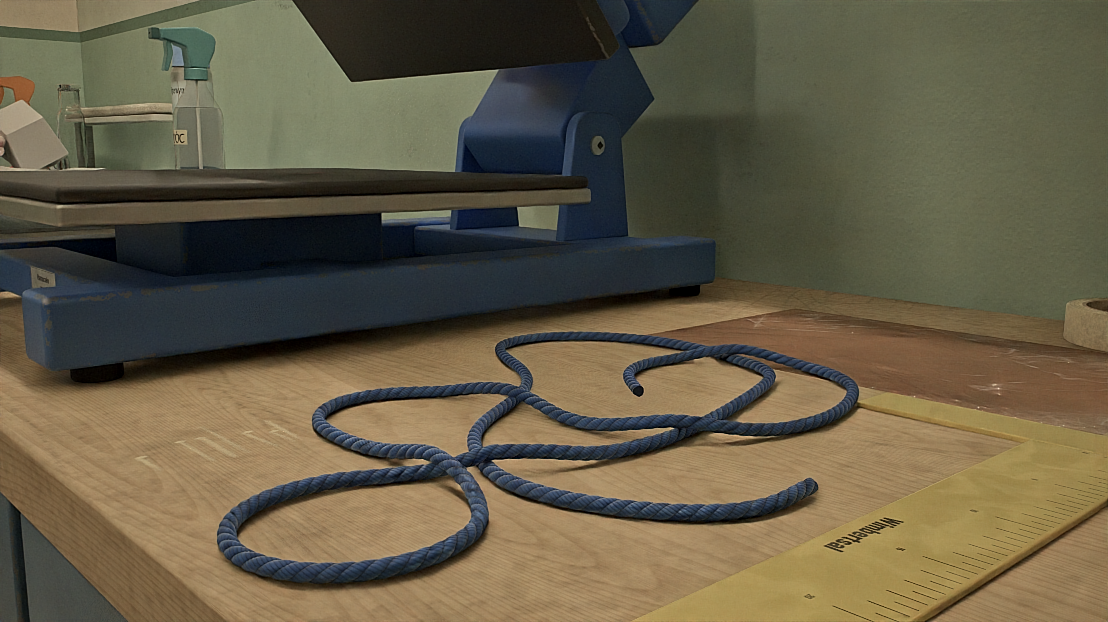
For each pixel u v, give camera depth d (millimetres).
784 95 934
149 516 339
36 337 515
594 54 749
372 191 622
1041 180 768
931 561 297
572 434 439
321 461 400
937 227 835
